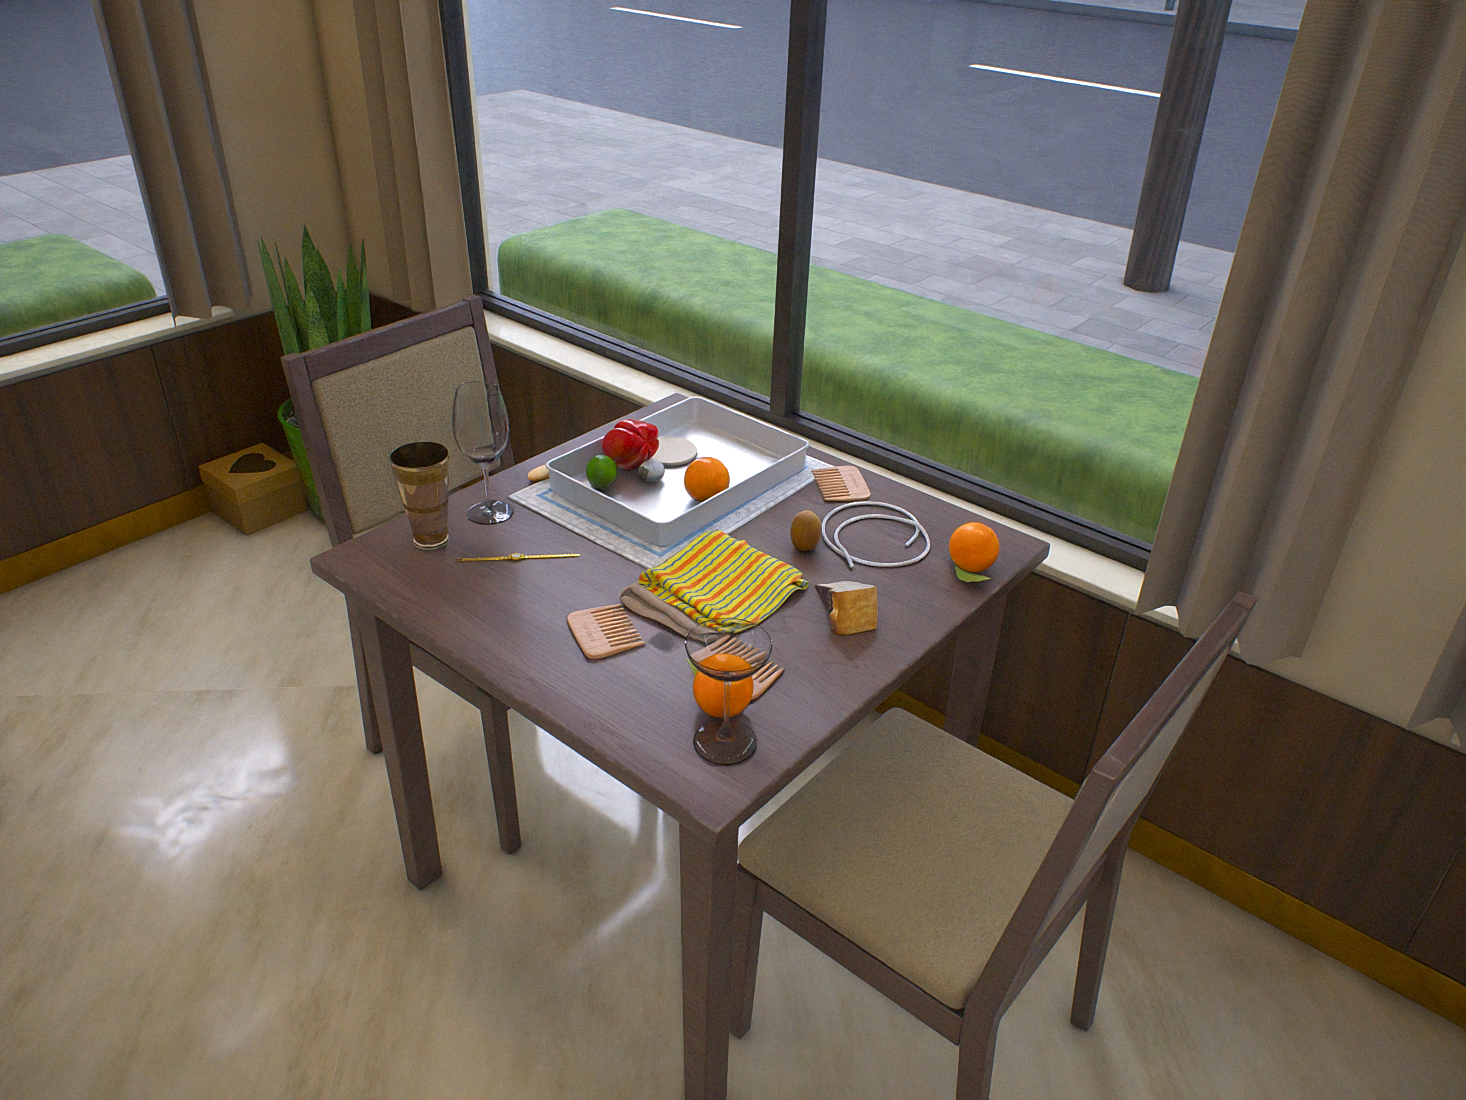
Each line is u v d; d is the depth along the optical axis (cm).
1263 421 167.8
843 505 191.6
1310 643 186.2
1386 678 180.2
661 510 188.5
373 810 230.0
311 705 256.5
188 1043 185.3
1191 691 133.6
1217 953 206.7
